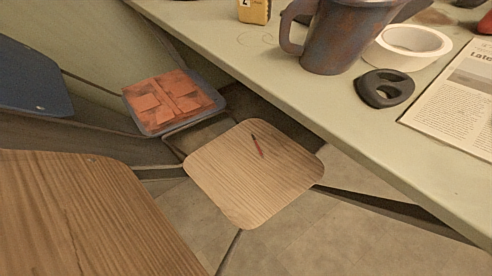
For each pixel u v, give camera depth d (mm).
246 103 1069
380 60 175
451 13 239
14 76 259
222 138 456
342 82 174
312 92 168
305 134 940
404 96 145
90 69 531
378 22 116
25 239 107
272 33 225
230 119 1007
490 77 167
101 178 192
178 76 561
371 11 108
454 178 121
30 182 138
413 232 687
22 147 267
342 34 127
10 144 257
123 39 512
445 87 161
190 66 751
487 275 612
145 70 642
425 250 655
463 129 137
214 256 663
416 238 676
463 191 116
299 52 174
